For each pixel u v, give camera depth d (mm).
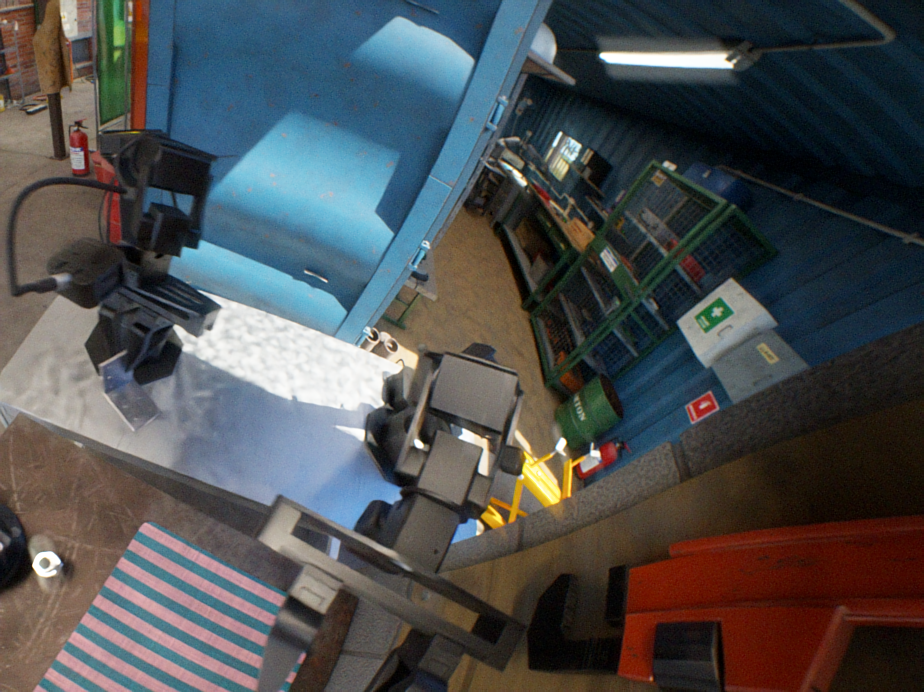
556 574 172
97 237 2344
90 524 588
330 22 626
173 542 572
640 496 112
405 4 459
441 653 109
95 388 760
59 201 2591
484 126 598
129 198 292
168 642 496
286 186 1189
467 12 363
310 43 719
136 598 529
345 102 846
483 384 142
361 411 745
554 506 219
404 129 803
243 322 860
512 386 130
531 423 1705
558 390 1784
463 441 143
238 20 754
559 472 1519
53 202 2585
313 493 655
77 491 615
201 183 272
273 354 814
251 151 1172
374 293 1320
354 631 483
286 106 964
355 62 698
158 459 686
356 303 1407
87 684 462
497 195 2916
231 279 1689
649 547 84
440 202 889
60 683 461
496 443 1626
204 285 1808
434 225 1033
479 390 144
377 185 1014
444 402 159
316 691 450
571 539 170
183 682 465
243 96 1007
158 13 824
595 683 79
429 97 650
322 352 823
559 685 108
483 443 1632
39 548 566
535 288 2212
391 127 825
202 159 258
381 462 676
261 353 815
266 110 1012
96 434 709
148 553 563
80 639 496
